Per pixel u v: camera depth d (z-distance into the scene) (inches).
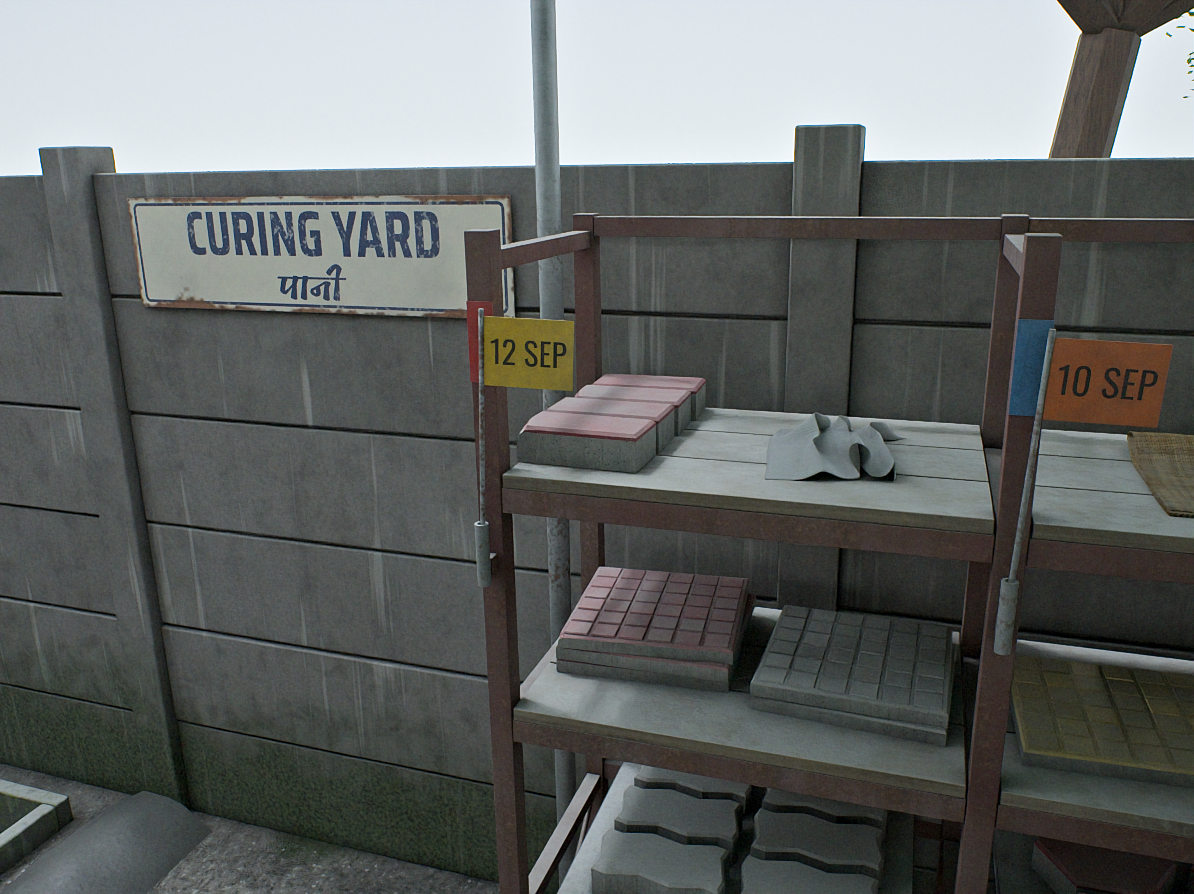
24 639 112.36
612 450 57.10
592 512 56.01
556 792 86.72
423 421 87.15
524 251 58.74
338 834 104.64
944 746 56.81
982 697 51.57
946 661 62.60
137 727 108.18
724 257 74.60
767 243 73.29
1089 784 53.11
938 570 76.01
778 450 61.02
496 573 59.23
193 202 88.14
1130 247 65.62
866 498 52.21
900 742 57.33
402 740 97.90
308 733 101.77
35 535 107.23
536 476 56.76
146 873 99.68
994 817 53.20
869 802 55.38
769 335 75.15
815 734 58.29
